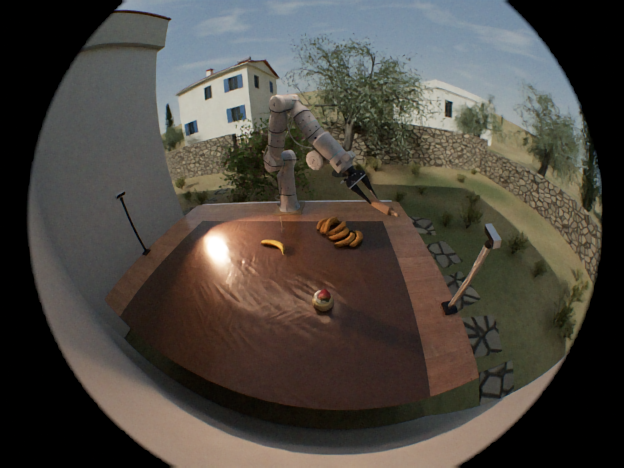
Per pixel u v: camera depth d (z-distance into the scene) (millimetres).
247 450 120
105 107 631
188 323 520
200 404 414
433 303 552
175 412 161
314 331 529
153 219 1630
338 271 773
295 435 357
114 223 1041
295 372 400
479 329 916
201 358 402
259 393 329
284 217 1242
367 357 426
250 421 459
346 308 603
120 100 802
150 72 1050
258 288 707
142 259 846
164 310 549
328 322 557
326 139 763
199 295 654
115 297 517
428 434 160
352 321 552
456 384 249
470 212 2144
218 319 559
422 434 181
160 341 411
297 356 449
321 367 413
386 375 360
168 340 427
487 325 907
